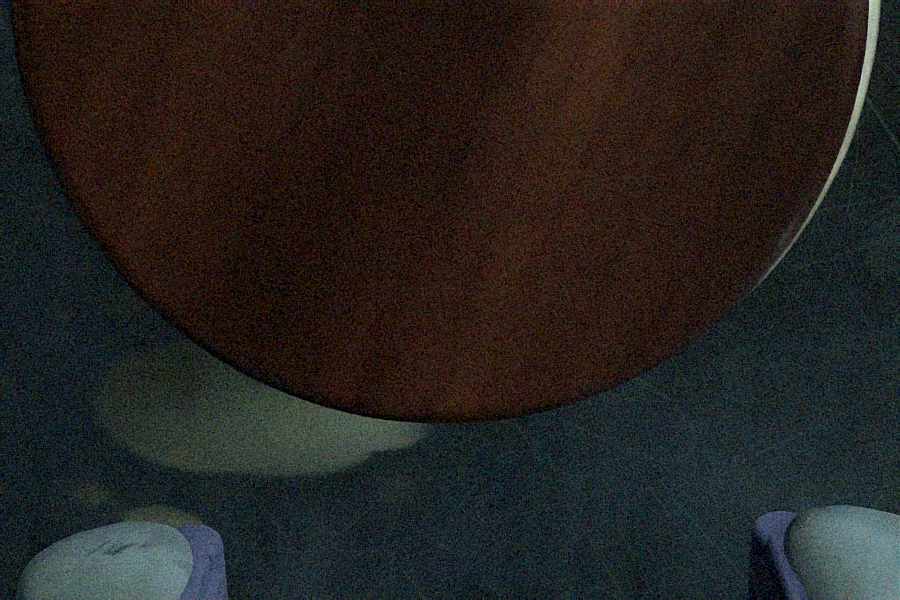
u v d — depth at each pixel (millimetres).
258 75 219
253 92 220
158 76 220
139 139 222
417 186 222
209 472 366
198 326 228
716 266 223
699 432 359
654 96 218
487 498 365
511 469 363
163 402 362
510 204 222
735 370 355
